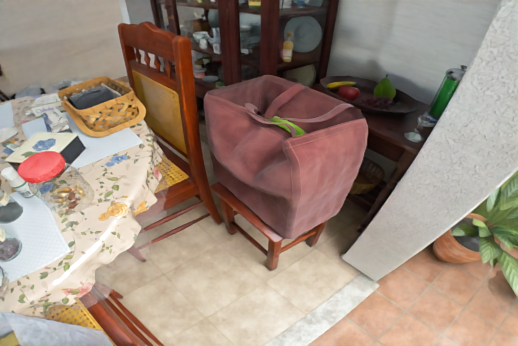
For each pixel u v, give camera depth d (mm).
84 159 724
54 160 506
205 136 1974
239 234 1376
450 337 944
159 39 685
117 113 798
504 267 771
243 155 744
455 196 631
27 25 1786
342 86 995
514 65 376
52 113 831
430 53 930
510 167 486
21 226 547
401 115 930
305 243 1338
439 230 731
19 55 1915
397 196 782
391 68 1094
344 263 1250
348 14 1053
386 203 834
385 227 904
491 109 453
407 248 880
